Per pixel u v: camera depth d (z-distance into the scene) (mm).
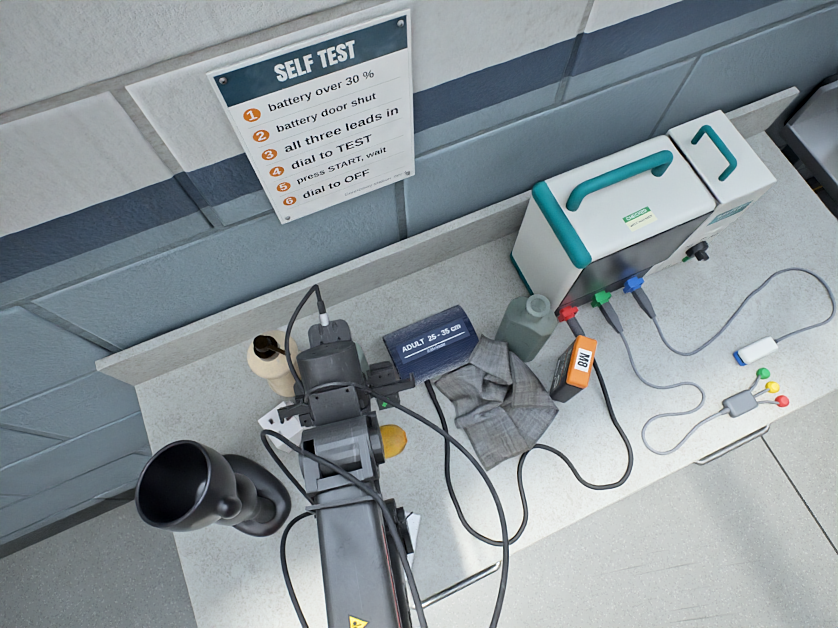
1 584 1482
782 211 938
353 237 757
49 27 349
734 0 642
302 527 748
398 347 784
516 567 1511
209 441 788
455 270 890
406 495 764
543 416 804
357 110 527
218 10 386
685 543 1538
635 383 826
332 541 425
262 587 720
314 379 522
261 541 741
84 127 423
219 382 819
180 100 439
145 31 377
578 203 659
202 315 770
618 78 684
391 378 660
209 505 558
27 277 546
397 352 782
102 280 603
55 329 647
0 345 628
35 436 891
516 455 771
